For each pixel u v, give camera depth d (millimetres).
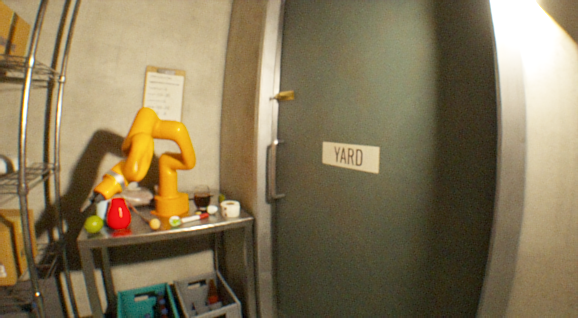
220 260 1306
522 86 345
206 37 1405
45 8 491
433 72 564
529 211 319
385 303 581
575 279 242
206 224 865
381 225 631
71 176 854
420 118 581
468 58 500
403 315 533
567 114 293
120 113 1052
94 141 950
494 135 446
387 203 626
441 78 547
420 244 538
